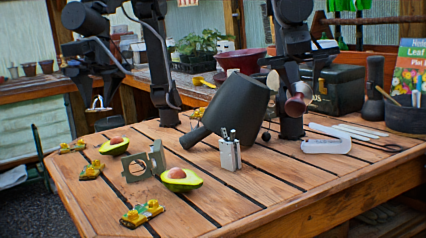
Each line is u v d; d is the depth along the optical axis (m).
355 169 0.817
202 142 1.078
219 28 2.630
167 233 0.652
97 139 1.199
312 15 1.891
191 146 1.016
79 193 0.837
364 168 0.817
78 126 3.202
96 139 1.200
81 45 0.807
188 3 2.756
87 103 0.892
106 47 0.886
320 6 1.836
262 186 0.784
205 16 2.753
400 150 0.881
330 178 0.788
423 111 0.929
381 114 1.091
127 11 3.314
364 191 0.837
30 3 2.934
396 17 1.320
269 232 0.714
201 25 2.828
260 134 1.094
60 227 2.337
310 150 0.923
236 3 2.332
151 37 1.149
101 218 0.723
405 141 0.938
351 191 0.815
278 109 1.005
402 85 1.204
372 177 0.843
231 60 1.787
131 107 2.952
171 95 1.206
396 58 1.255
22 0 2.904
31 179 2.748
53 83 2.599
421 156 0.926
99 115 3.364
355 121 1.121
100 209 0.757
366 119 1.113
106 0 0.886
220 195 0.764
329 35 1.657
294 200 0.716
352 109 1.197
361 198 0.836
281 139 1.038
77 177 0.924
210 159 0.951
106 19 0.891
